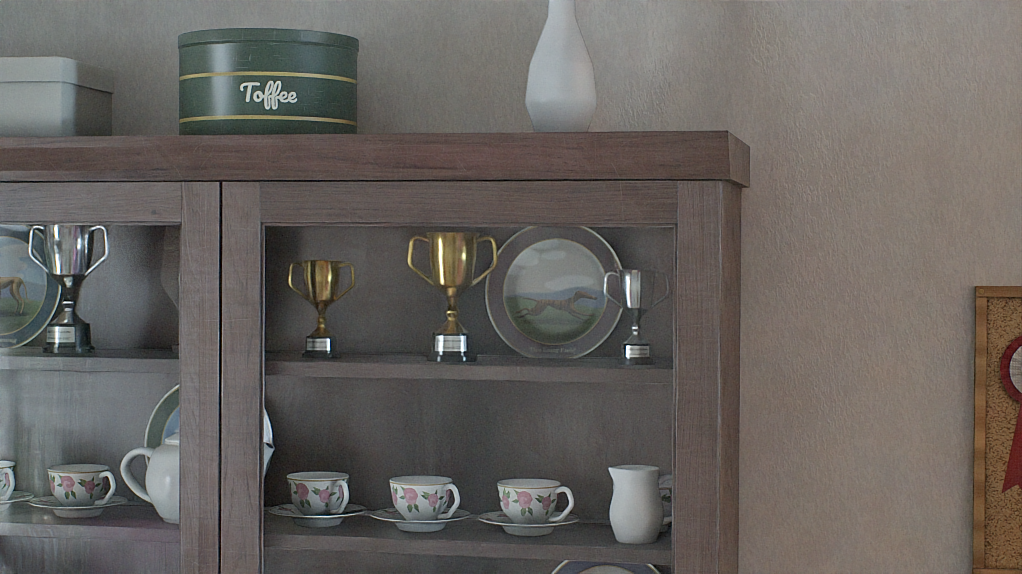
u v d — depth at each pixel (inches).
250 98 97.68
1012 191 101.23
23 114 101.91
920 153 102.30
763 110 104.20
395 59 108.97
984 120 101.51
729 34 104.56
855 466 103.36
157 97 112.37
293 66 98.03
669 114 105.39
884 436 102.97
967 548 102.06
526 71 107.21
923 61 102.19
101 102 107.25
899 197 102.59
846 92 103.15
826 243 103.52
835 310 103.47
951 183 101.95
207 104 98.53
